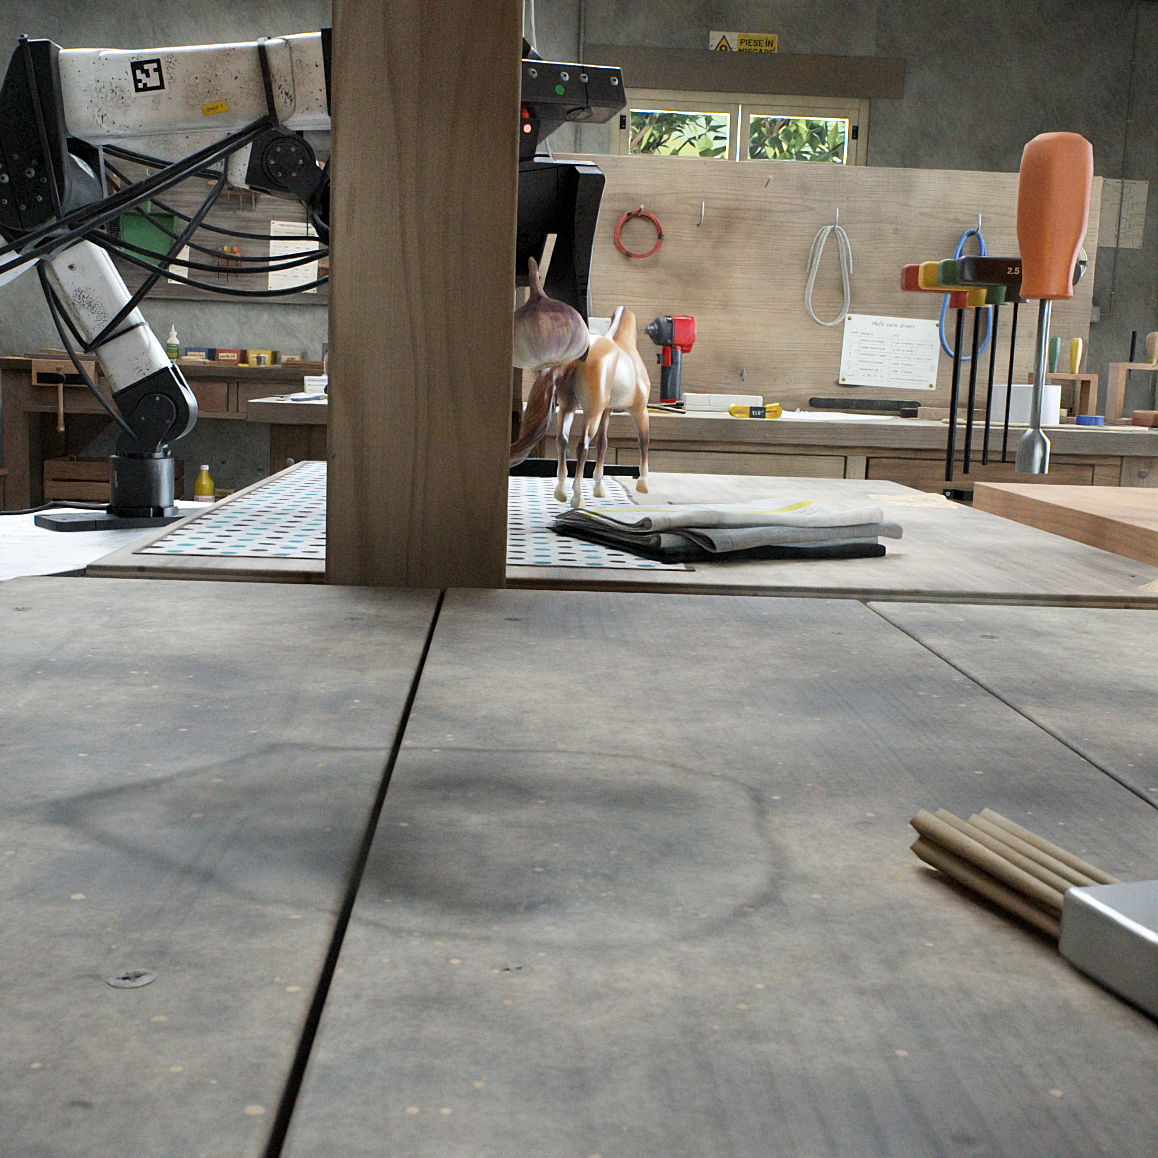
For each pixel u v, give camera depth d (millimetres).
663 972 238
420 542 637
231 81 987
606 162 3036
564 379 1045
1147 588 770
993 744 394
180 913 255
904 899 275
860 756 376
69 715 389
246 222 6337
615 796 331
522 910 260
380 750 366
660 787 340
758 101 6395
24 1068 199
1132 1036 221
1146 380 6624
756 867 289
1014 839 280
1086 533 1215
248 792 324
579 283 944
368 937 247
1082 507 1258
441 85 609
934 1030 220
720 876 284
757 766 363
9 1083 195
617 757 366
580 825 312
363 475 632
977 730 408
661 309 3085
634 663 482
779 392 3121
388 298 621
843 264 3086
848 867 291
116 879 271
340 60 606
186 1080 197
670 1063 207
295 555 773
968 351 3124
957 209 3079
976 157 6448
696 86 6350
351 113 610
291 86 983
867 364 3118
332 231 617
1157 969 224
